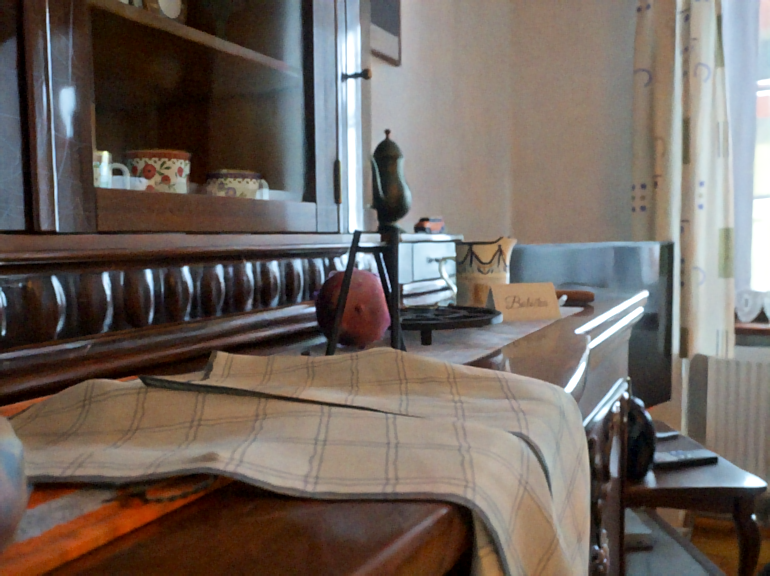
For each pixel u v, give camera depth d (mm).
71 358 477
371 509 251
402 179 1287
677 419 2380
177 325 573
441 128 2036
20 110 447
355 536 229
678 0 2134
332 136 785
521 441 328
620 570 1200
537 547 300
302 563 210
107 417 348
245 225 653
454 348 604
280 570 206
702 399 2628
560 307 939
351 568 207
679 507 1643
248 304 656
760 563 2355
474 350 593
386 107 1722
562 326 750
